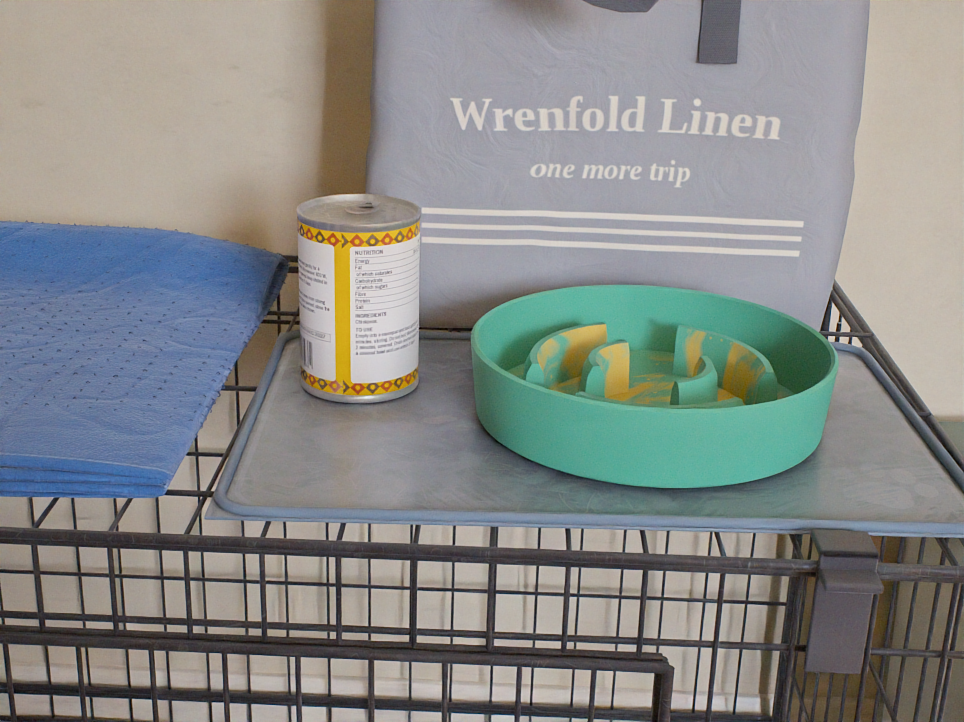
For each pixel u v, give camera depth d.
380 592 1.225
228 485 0.683
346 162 1.084
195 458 1.155
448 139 0.875
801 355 0.802
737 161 0.873
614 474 0.691
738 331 0.845
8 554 1.225
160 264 0.959
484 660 0.654
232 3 1.043
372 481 0.696
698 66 0.854
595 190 0.883
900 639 1.115
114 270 0.957
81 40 1.057
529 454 0.715
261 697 1.238
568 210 0.888
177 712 1.262
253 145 1.082
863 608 0.637
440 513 0.656
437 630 0.666
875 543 1.189
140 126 1.080
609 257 0.900
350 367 0.783
